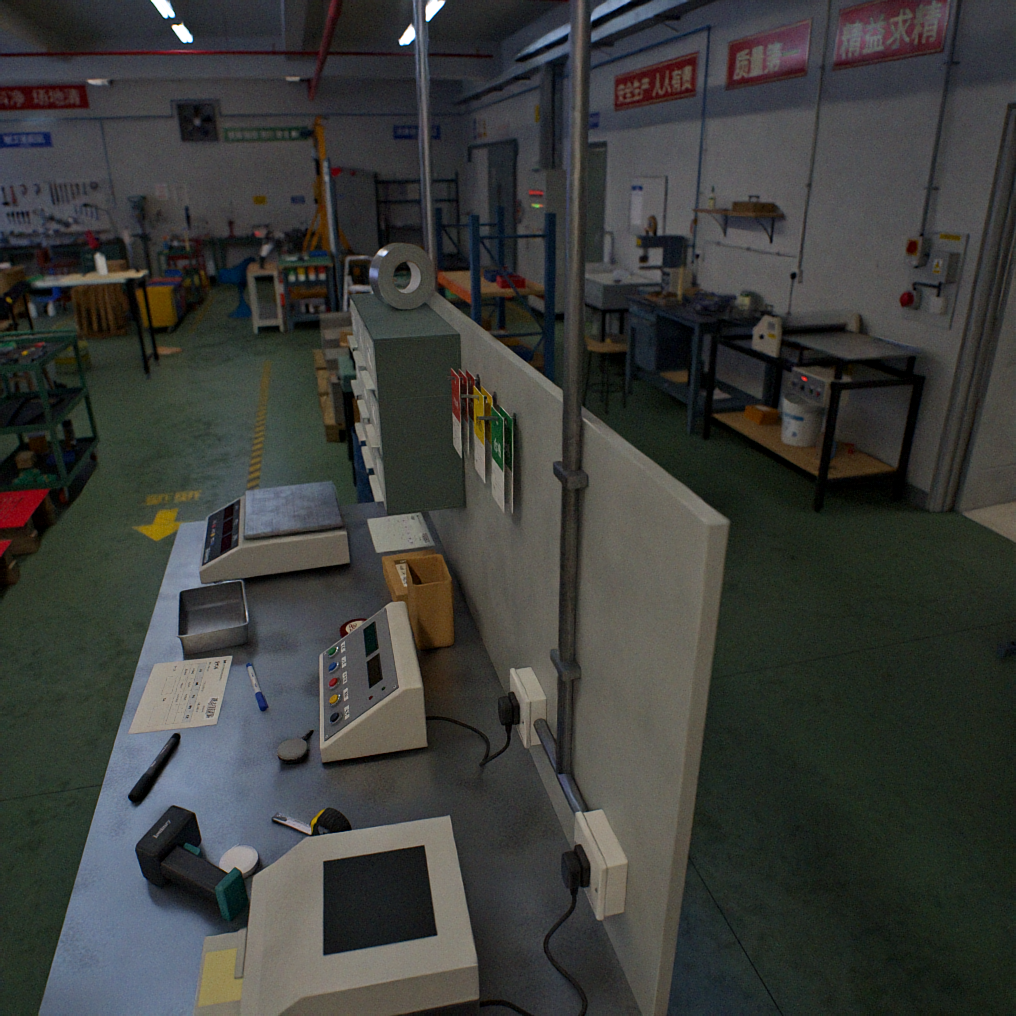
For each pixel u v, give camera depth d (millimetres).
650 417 5990
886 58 4176
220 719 1323
